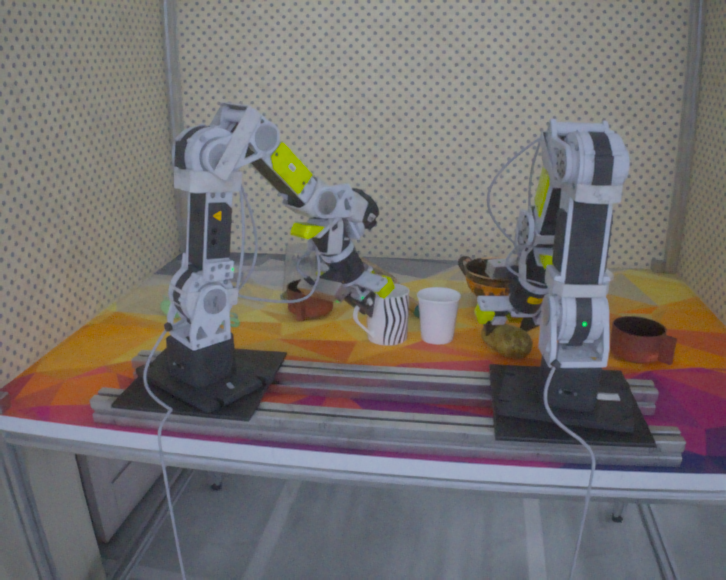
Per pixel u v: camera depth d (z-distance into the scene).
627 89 1.401
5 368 1.004
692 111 1.368
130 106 1.379
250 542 1.739
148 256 1.517
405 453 0.829
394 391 0.953
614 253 1.542
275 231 1.668
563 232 0.772
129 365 1.076
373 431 0.824
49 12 1.048
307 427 0.838
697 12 1.285
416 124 1.513
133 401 0.870
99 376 1.038
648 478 0.771
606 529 1.746
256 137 0.846
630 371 1.029
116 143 1.331
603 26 1.361
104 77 1.259
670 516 1.776
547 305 0.813
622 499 0.799
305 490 1.963
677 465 0.771
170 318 0.913
